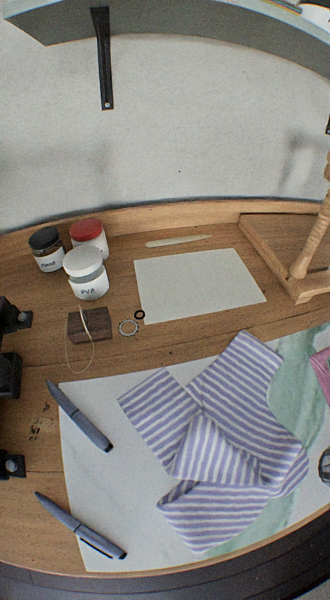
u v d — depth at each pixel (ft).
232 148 1.306
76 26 0.389
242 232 1.598
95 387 0.851
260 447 0.683
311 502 0.505
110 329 0.993
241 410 0.777
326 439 0.672
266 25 0.366
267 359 0.901
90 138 1.073
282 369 0.901
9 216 1.290
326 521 1.806
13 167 1.039
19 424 0.717
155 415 0.765
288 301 1.170
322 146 1.314
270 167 1.461
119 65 0.747
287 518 0.481
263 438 0.705
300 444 0.594
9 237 1.277
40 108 0.819
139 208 1.420
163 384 0.858
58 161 1.125
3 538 0.353
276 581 1.191
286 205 1.613
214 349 0.986
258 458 0.655
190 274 1.286
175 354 0.970
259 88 0.945
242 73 0.859
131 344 0.999
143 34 0.607
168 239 1.490
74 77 0.738
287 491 0.547
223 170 1.441
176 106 1.021
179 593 1.241
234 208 1.563
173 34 0.627
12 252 1.376
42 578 1.111
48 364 0.915
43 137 0.969
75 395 0.822
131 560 0.399
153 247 1.452
